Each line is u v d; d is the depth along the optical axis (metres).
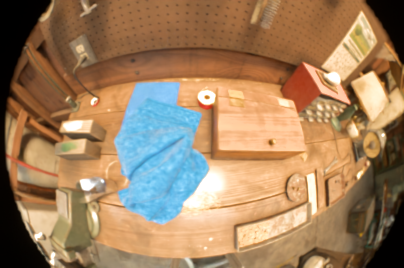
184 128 0.335
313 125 0.474
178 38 0.294
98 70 0.326
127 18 0.191
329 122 0.509
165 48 0.332
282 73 0.456
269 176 0.363
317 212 0.320
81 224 0.168
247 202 0.336
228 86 0.478
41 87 0.256
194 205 0.310
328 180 0.350
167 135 0.305
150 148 0.284
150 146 0.287
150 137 0.303
